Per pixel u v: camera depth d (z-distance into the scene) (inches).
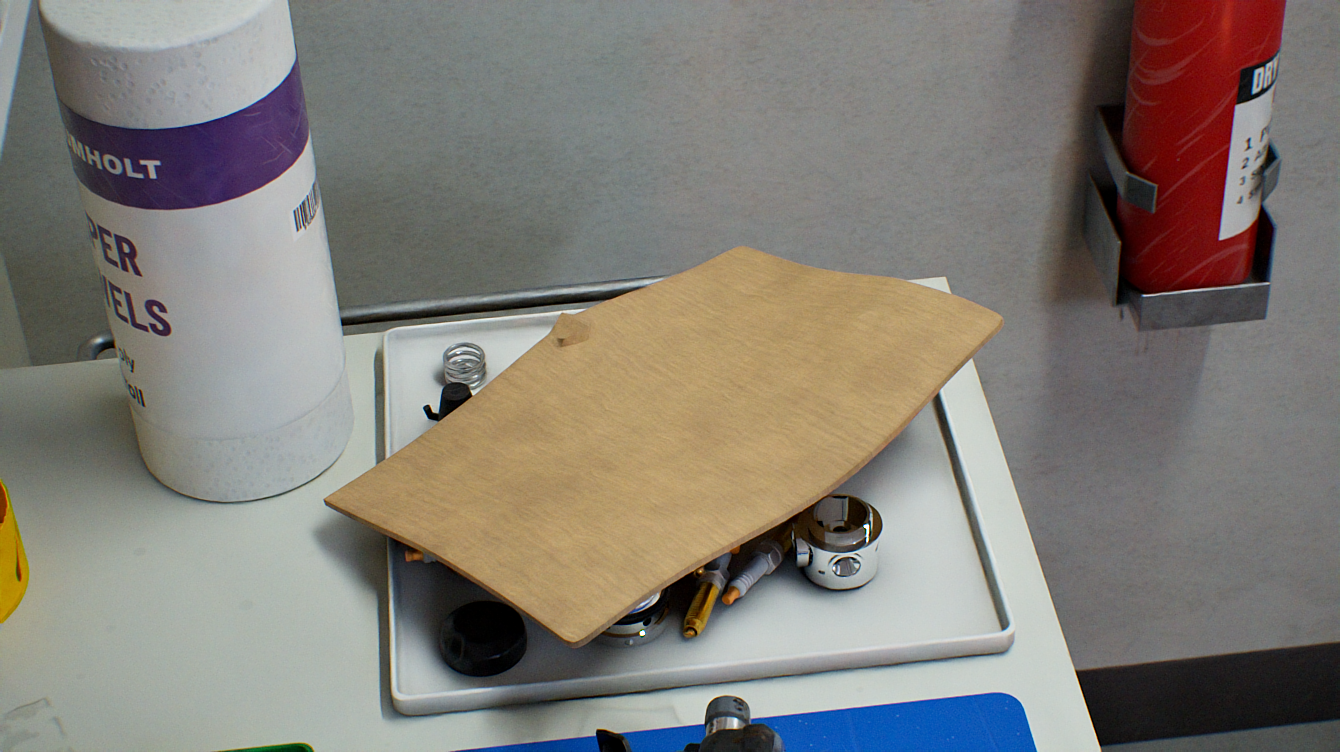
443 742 45.13
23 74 69.96
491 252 75.60
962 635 46.51
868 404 48.14
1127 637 89.38
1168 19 68.16
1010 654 46.28
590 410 49.89
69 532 50.08
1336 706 92.80
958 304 49.36
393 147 72.83
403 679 46.17
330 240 74.67
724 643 46.60
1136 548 86.59
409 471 49.38
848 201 75.86
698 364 50.63
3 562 47.62
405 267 75.60
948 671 46.00
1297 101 75.33
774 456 47.65
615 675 45.52
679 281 53.59
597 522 46.03
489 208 74.57
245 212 46.34
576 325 51.57
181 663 47.01
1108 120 74.87
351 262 75.26
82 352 55.70
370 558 49.10
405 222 74.56
